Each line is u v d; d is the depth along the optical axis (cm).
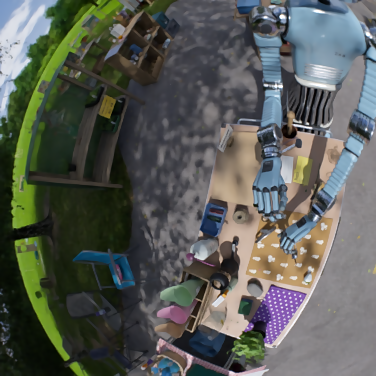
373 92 20.8
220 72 165.0
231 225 81.6
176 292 68.7
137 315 205.0
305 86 48.6
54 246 400.7
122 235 221.6
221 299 58.1
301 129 82.3
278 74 47.3
